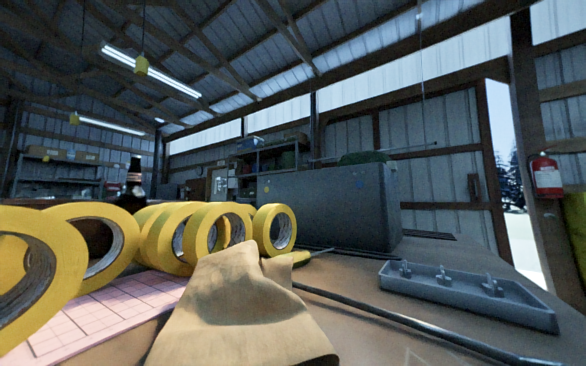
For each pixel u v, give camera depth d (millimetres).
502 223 2505
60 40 3348
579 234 2019
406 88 3158
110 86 5663
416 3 2820
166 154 7181
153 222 328
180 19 3644
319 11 3127
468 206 2673
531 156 2300
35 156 4651
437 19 3024
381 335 192
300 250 531
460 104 2872
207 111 5312
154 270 371
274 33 3427
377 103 3371
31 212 188
